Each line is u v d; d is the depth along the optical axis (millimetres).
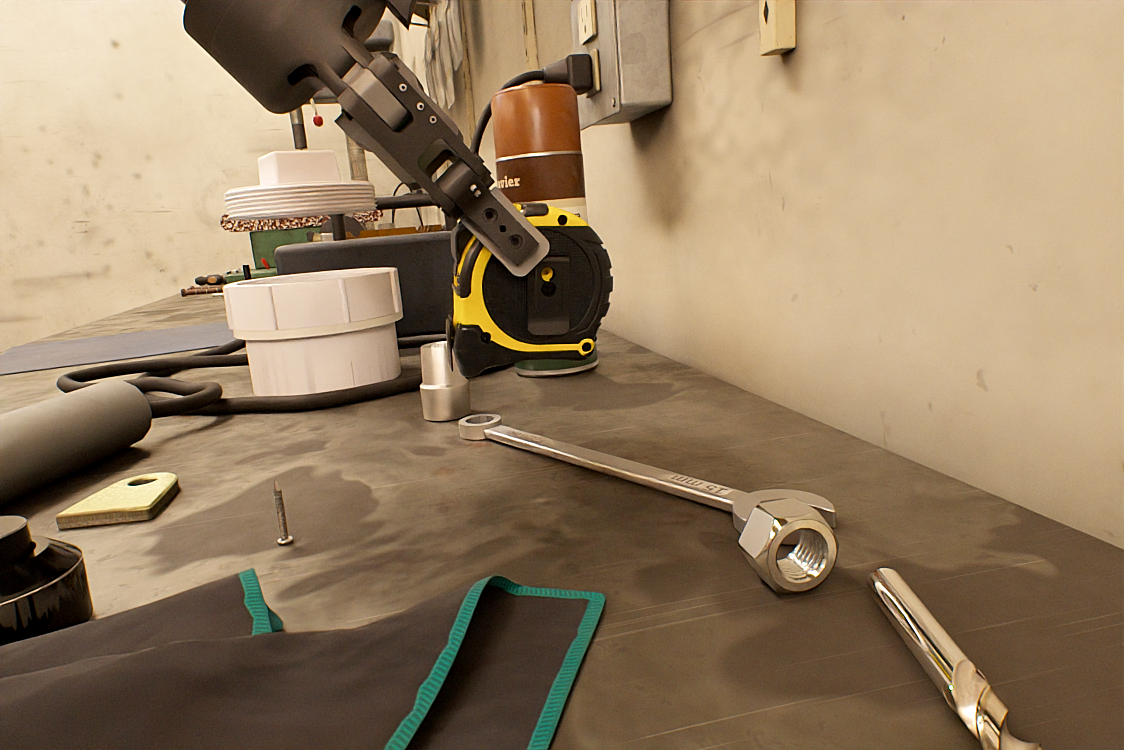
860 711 173
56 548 243
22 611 223
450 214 320
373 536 292
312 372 544
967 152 291
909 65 315
